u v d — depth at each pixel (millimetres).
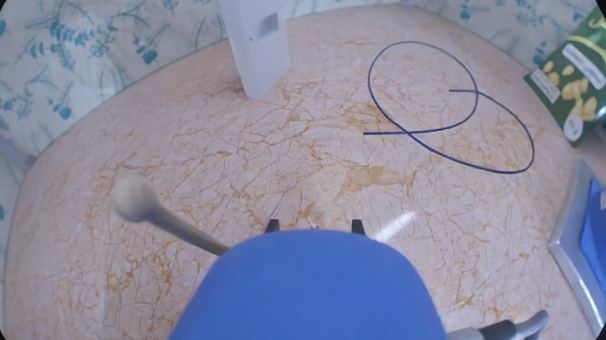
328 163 172
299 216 150
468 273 114
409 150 173
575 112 146
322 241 54
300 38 305
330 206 152
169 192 168
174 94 251
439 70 242
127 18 212
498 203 137
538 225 119
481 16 296
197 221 152
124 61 255
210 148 191
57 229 150
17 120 169
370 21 342
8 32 88
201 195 164
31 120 191
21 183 198
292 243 54
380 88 221
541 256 105
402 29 321
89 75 229
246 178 170
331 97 216
